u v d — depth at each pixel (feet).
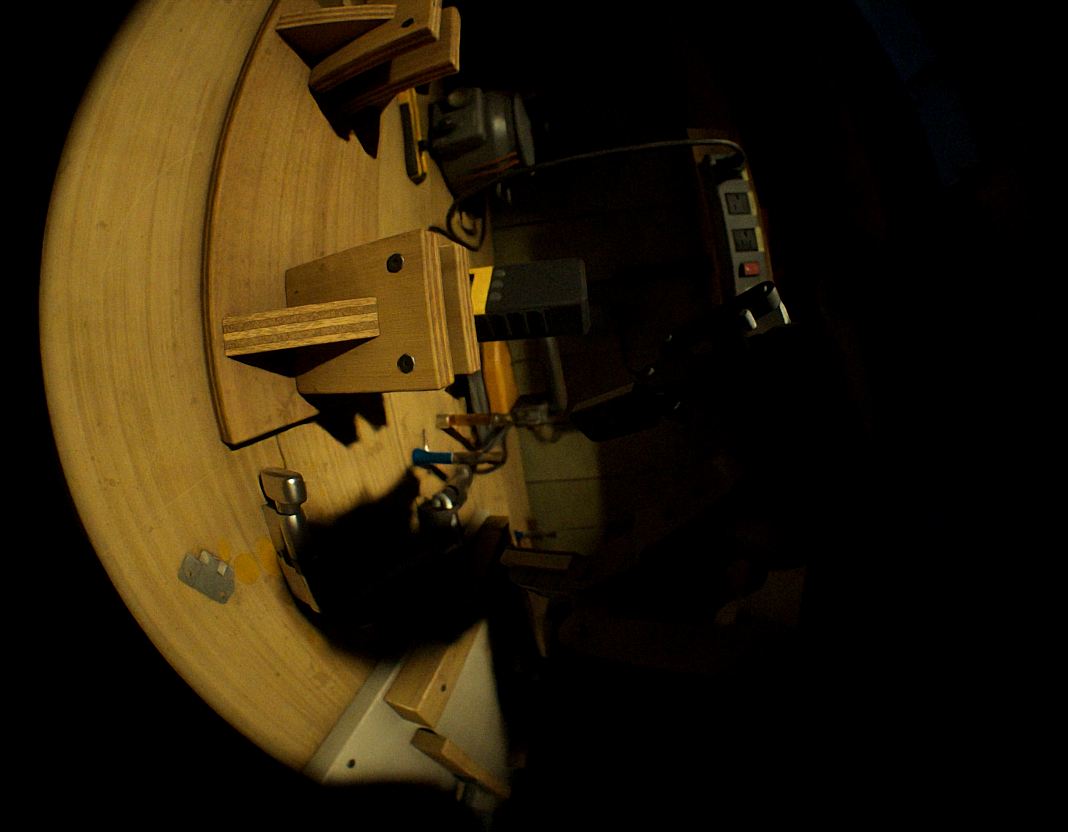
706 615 2.266
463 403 1.506
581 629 0.200
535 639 1.276
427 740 0.329
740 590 1.438
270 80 0.395
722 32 2.097
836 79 1.235
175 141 0.242
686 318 2.278
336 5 0.519
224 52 0.278
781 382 0.279
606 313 2.181
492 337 1.042
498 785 0.333
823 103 1.455
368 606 0.476
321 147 0.609
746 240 1.265
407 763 0.241
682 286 2.275
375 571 0.649
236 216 0.386
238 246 0.396
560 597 0.297
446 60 0.607
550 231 2.364
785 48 1.568
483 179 1.558
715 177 1.274
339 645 0.398
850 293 0.178
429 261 0.495
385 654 0.507
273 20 0.334
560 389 1.595
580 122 2.298
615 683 2.427
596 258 2.335
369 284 0.494
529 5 2.319
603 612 0.223
